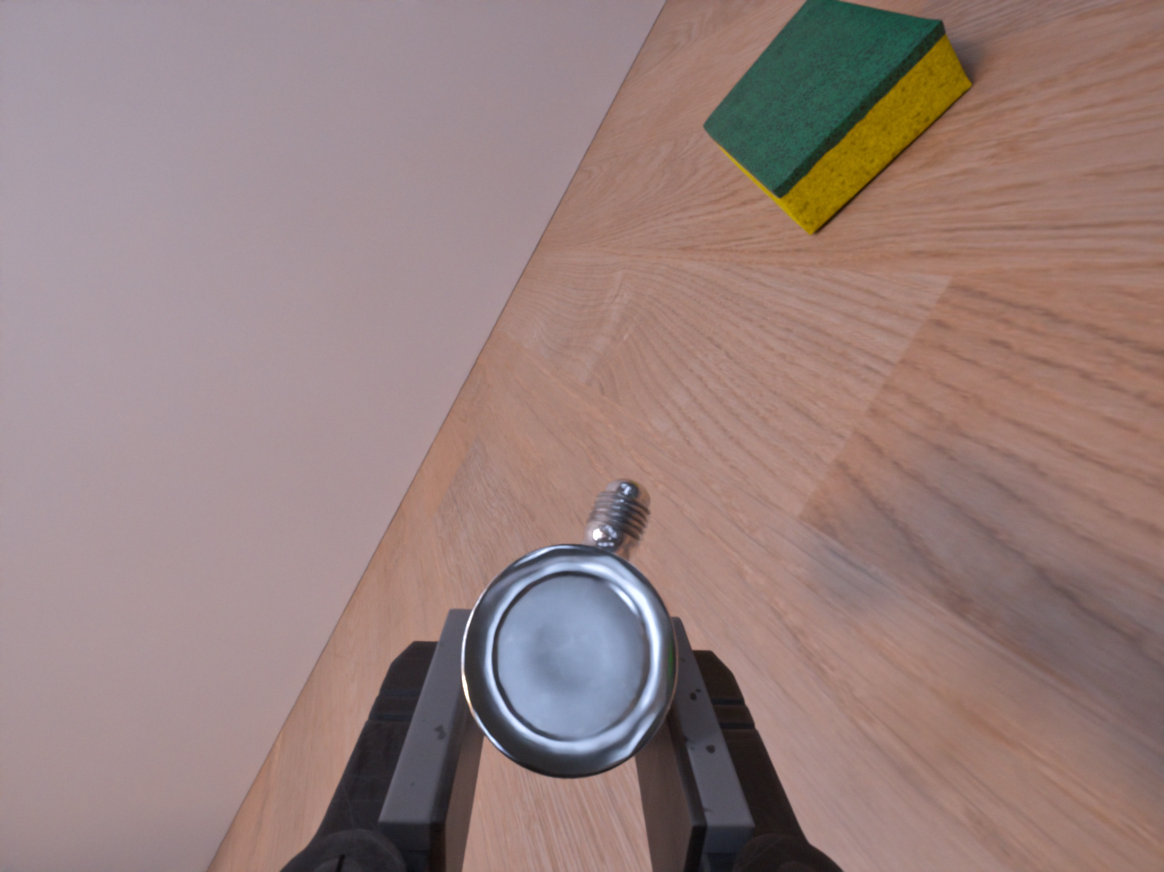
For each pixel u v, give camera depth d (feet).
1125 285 0.421
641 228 1.184
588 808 0.660
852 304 0.630
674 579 0.692
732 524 0.649
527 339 1.512
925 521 0.473
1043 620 0.383
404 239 1.629
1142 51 0.478
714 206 0.969
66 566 1.584
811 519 0.565
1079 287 0.446
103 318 1.412
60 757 1.777
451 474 1.596
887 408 0.544
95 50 1.233
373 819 0.178
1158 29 0.474
